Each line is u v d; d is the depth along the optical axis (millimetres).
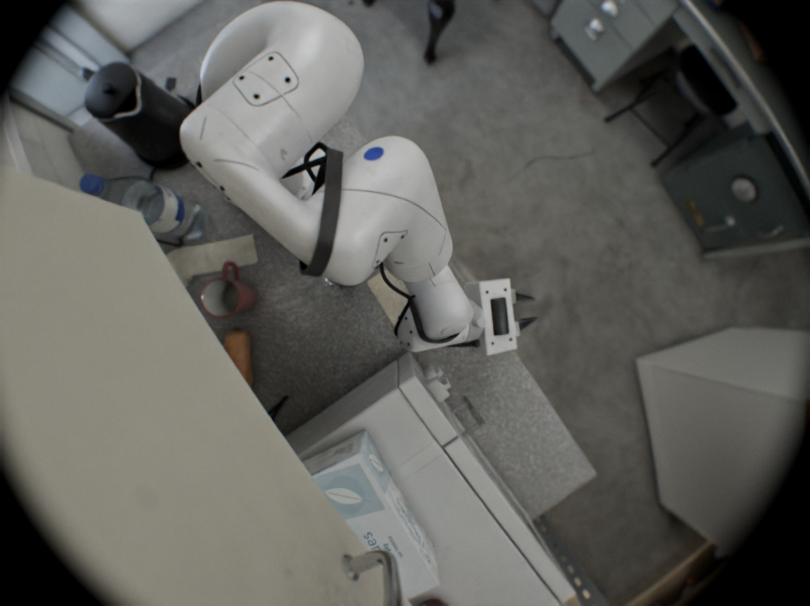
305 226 288
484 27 1785
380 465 518
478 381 822
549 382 1724
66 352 163
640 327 1732
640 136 1765
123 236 272
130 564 126
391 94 1772
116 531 131
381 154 315
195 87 847
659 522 1697
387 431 552
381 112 1769
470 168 1759
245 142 271
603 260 1744
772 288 1738
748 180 1288
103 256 235
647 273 1741
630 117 1769
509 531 548
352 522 464
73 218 225
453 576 544
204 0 1794
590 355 1728
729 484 1194
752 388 1053
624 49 1410
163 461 179
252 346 825
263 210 286
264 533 212
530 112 1769
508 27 1785
